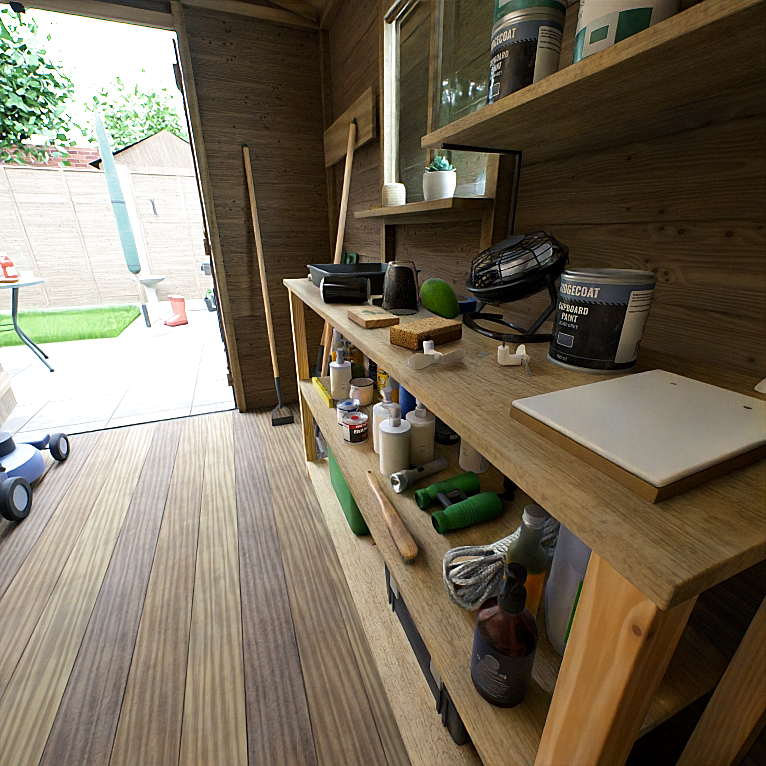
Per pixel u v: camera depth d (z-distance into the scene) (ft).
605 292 1.434
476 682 1.601
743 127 1.552
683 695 1.615
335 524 4.376
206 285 18.166
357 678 3.155
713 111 1.636
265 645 3.408
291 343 7.850
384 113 4.333
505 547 2.104
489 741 1.470
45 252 15.528
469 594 2.035
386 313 2.466
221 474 5.820
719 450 0.900
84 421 7.493
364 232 5.927
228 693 3.052
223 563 4.253
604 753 0.902
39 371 10.204
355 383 4.447
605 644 0.829
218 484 5.589
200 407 8.089
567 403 1.149
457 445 3.514
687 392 1.225
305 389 4.778
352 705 2.975
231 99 6.087
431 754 2.446
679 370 1.592
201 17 5.618
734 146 1.587
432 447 3.174
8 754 2.698
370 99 4.486
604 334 1.485
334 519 4.452
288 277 7.370
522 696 1.554
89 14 5.097
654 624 0.729
